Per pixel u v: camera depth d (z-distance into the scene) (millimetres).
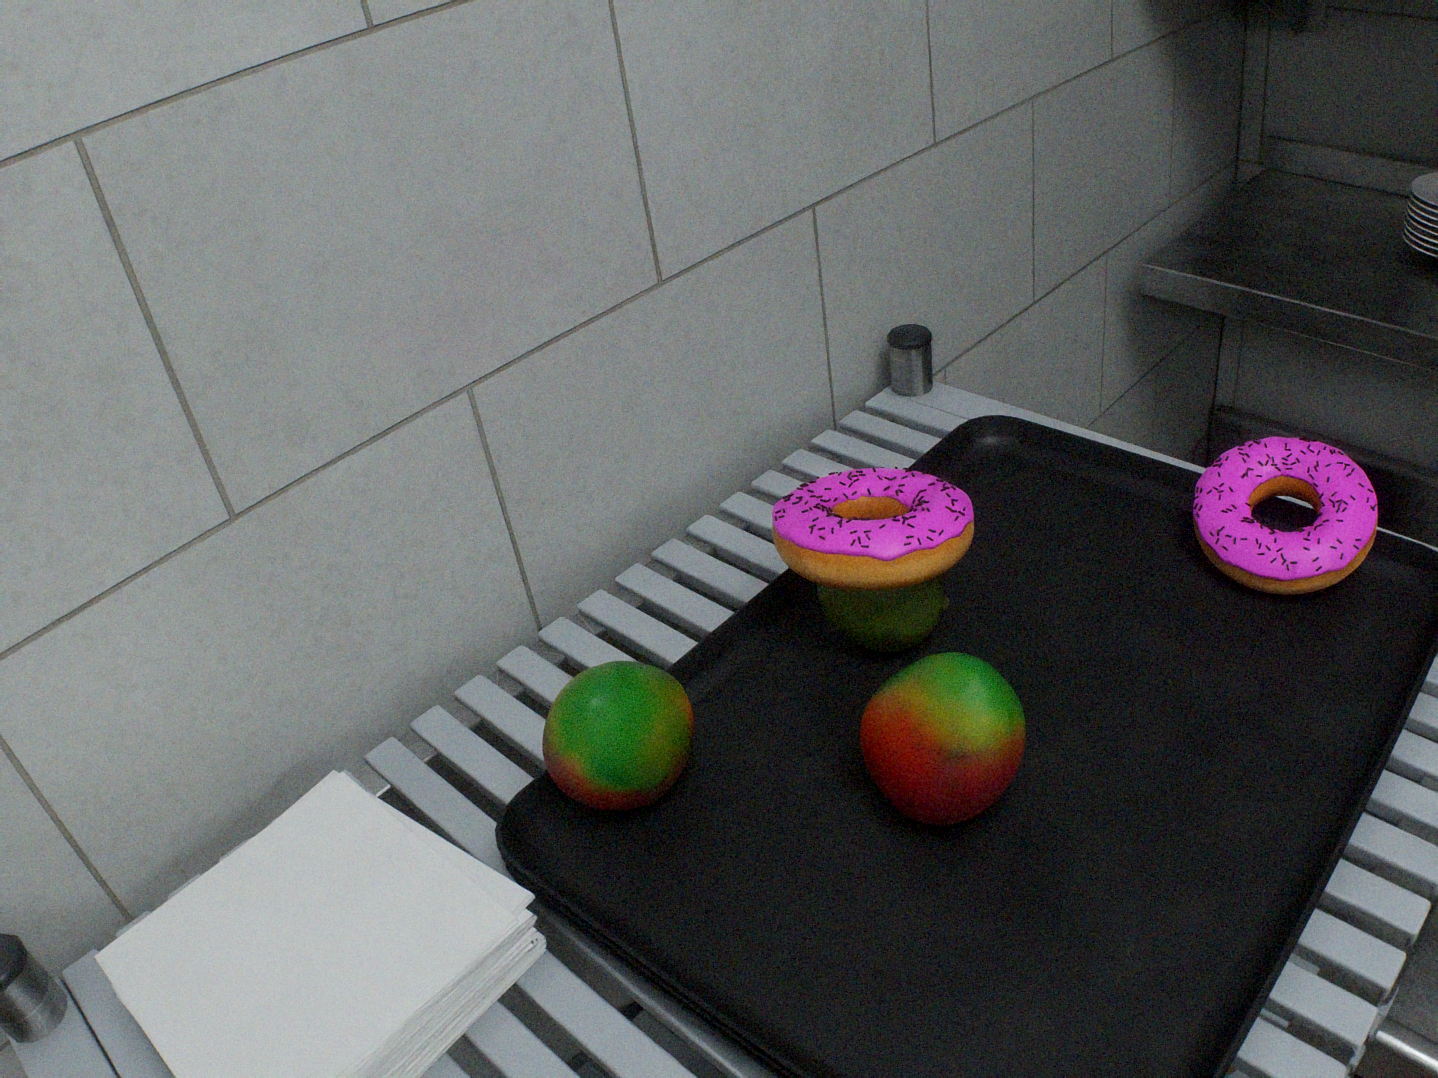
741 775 564
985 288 997
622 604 718
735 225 744
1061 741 553
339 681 636
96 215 456
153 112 458
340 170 533
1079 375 1194
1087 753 544
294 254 531
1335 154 1228
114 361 484
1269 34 1223
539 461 691
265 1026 459
